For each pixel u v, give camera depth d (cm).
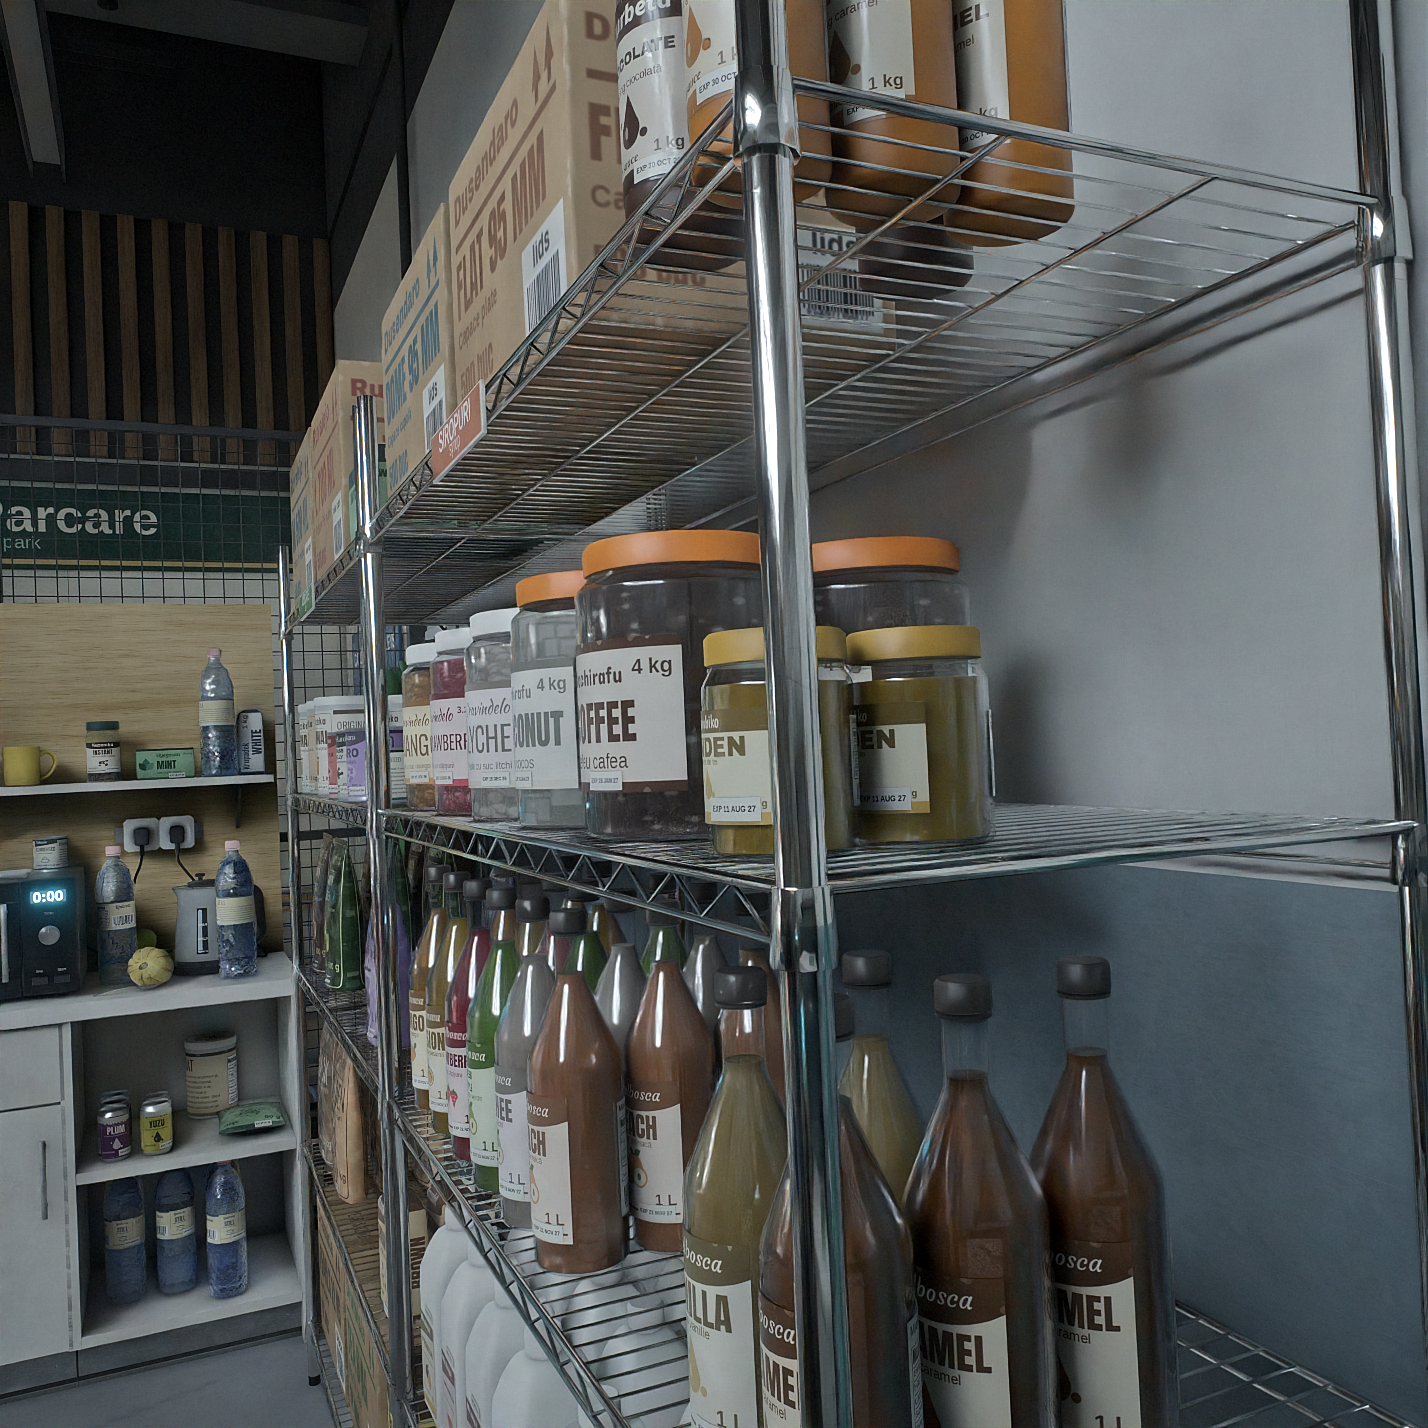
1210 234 91.6
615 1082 107.0
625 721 85.8
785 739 56.8
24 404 458.5
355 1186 233.3
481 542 183.9
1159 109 95.7
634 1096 109.2
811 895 56.3
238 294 494.5
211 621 329.9
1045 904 111.2
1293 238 85.0
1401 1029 79.5
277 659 495.8
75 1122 278.0
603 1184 105.3
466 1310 141.6
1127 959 101.9
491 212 110.2
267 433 342.1
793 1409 63.5
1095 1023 105.7
